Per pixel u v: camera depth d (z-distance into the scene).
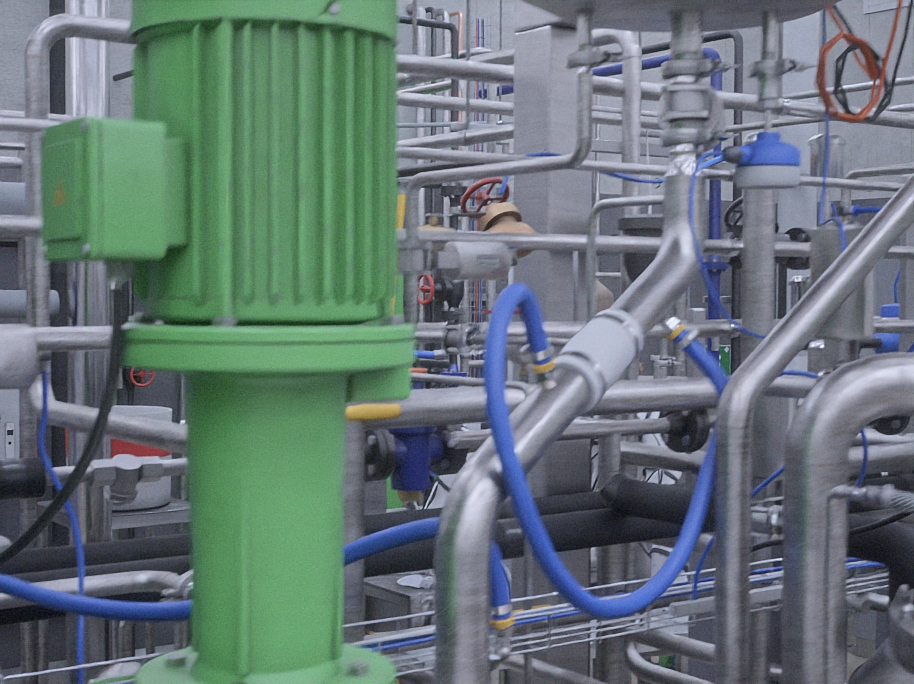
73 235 1.078
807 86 5.946
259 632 1.155
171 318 1.133
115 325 1.126
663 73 1.814
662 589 1.607
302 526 1.160
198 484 1.169
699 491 1.674
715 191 6.371
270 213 1.107
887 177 8.557
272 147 1.096
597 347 1.585
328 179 1.110
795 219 5.967
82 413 2.324
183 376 1.175
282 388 1.143
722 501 1.653
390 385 1.244
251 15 1.088
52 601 1.643
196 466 1.170
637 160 3.228
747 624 1.659
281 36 1.105
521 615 2.217
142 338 1.114
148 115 1.169
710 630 3.483
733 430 1.644
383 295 1.179
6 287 6.323
